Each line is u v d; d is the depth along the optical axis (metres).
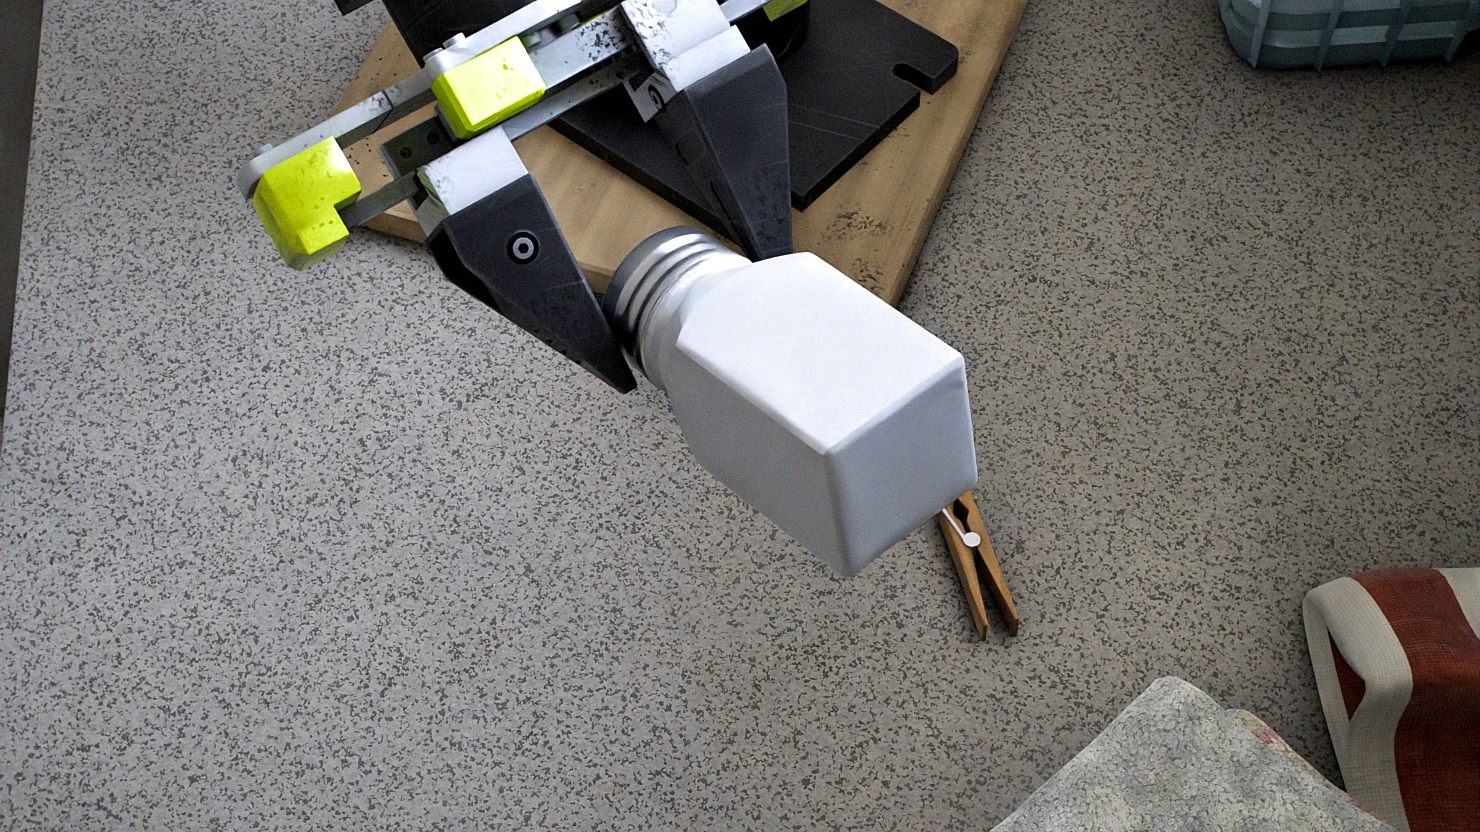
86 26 1.091
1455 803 0.856
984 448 0.958
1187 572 0.925
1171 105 1.061
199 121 1.059
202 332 0.992
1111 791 0.832
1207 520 0.938
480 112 0.662
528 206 0.665
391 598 0.920
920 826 0.865
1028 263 1.011
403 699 0.895
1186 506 0.942
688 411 0.666
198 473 0.953
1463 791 0.858
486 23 0.668
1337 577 0.923
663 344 0.667
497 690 0.897
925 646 0.907
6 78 1.625
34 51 1.609
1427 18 1.051
